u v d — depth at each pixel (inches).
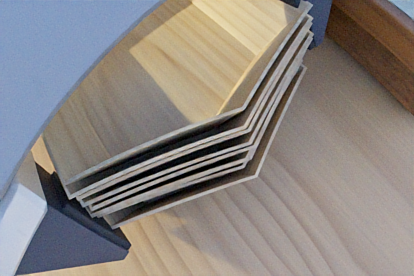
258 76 2.78
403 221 4.87
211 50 3.83
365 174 4.96
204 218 4.17
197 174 2.94
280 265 4.24
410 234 4.83
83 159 2.58
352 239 4.60
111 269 3.56
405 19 4.02
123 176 2.49
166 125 3.36
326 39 5.67
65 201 2.29
